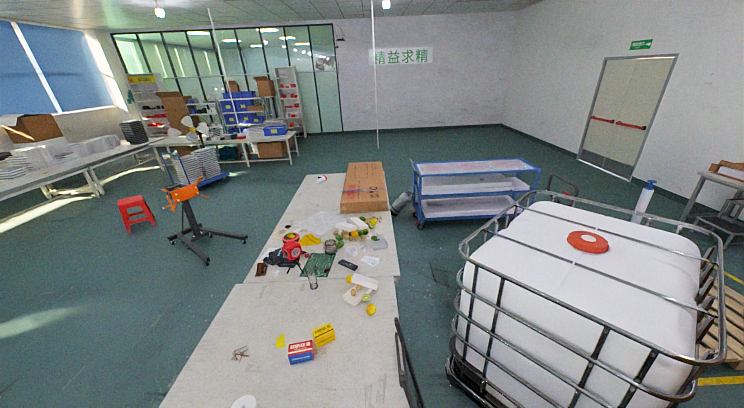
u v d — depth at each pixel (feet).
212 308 9.214
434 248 11.738
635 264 4.810
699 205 13.555
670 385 3.524
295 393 4.438
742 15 11.649
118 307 9.434
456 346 6.352
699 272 4.932
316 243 8.301
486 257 5.190
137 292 10.063
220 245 12.643
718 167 11.404
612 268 4.736
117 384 7.034
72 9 20.294
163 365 7.449
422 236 12.612
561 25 22.485
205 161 19.158
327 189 12.100
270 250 8.076
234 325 5.701
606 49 18.368
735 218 11.570
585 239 5.278
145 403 6.592
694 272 4.714
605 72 18.636
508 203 13.550
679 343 3.522
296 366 4.846
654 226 12.552
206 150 19.125
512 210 12.733
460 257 11.112
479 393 6.107
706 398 6.187
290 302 6.209
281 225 9.390
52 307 9.564
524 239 5.626
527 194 7.310
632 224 5.967
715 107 12.724
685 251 5.100
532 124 27.261
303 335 5.414
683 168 14.171
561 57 22.680
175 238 12.760
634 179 16.872
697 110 13.431
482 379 5.757
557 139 23.696
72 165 17.432
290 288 6.615
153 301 9.620
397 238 12.550
